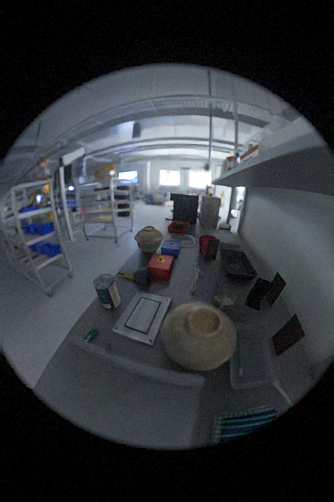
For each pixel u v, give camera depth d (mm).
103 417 53
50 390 54
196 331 191
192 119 2531
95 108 1847
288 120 766
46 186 2917
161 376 111
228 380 189
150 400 86
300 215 351
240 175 414
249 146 742
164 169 10102
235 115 787
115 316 346
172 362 241
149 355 254
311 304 252
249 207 934
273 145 432
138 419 61
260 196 726
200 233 1028
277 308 362
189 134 4769
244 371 199
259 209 754
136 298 400
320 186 137
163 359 247
